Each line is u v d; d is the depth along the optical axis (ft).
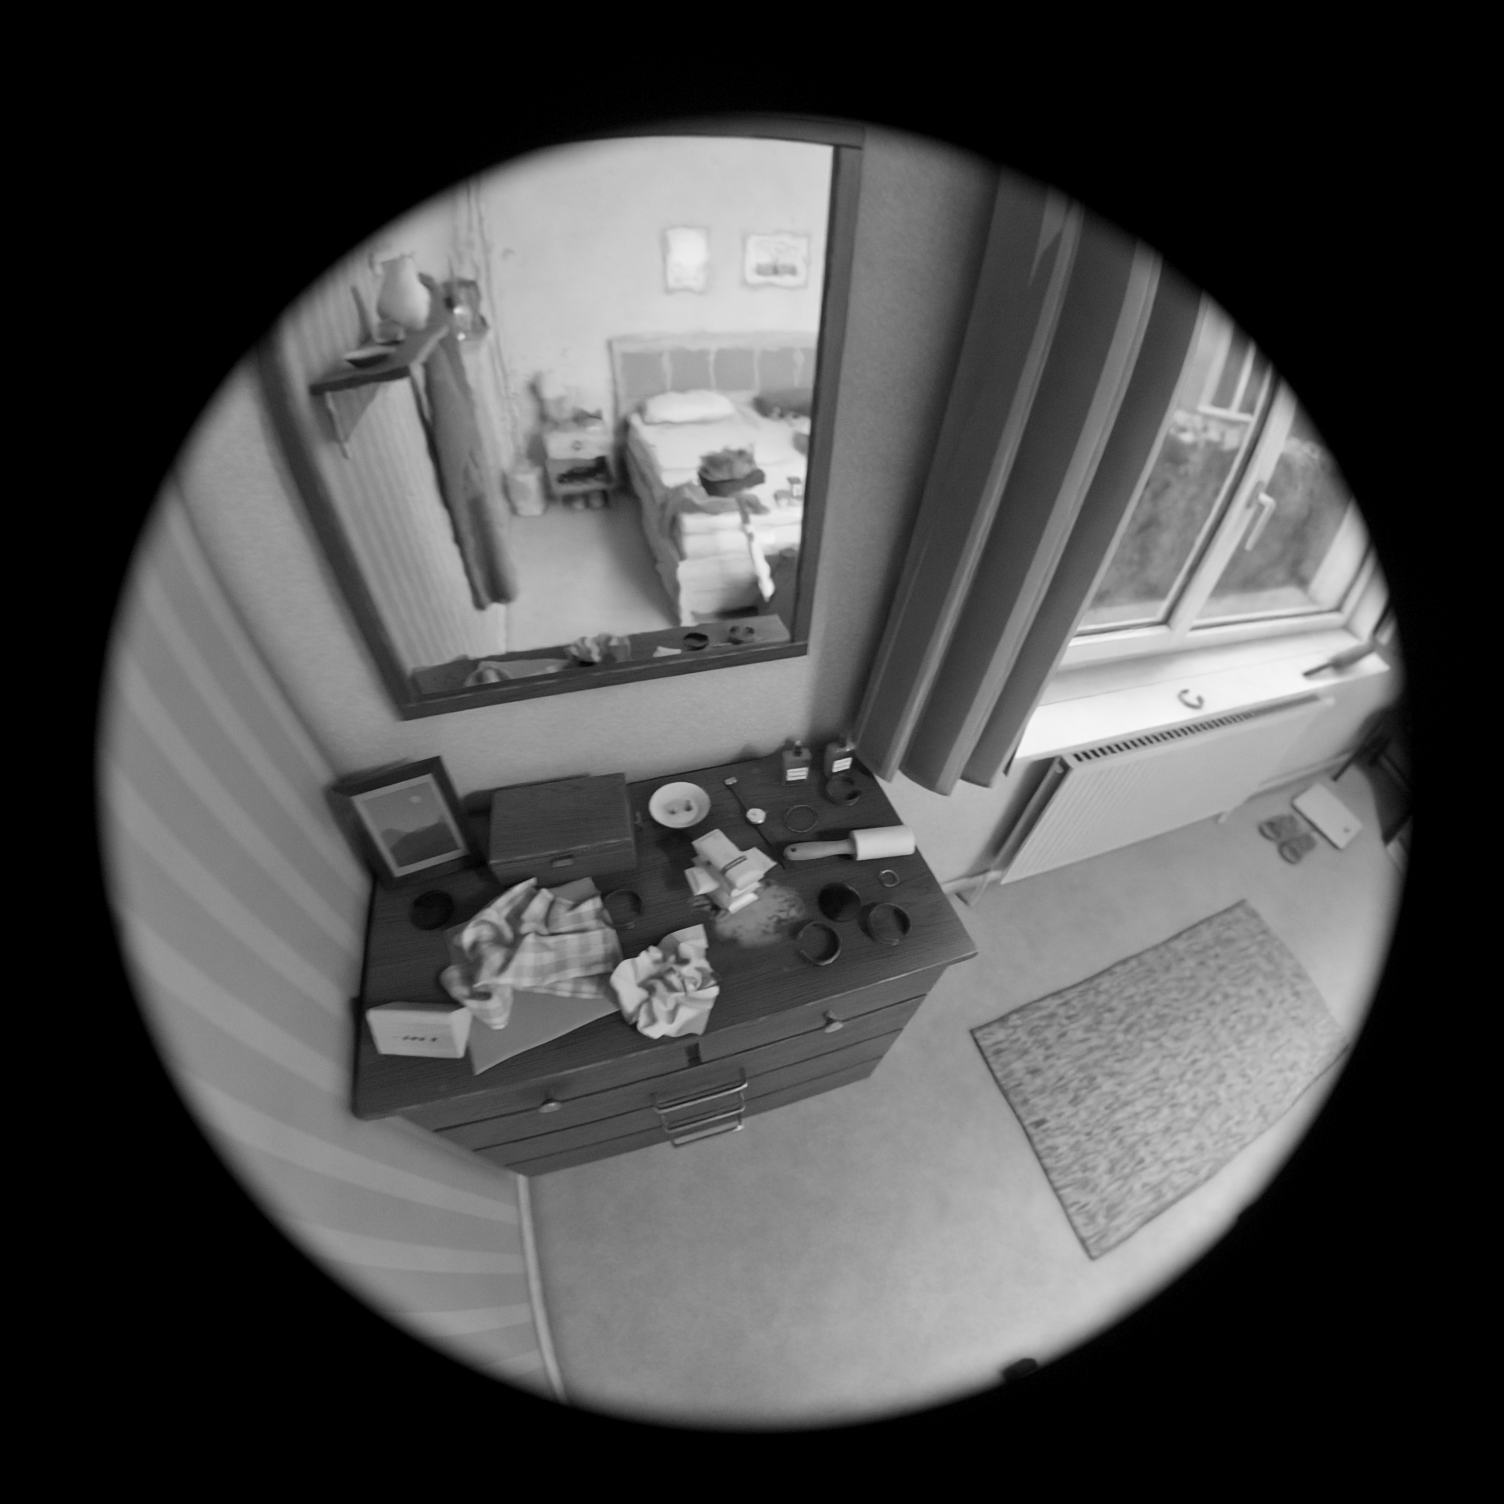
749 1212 4.315
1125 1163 4.510
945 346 2.303
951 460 2.345
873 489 2.719
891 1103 4.927
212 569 1.997
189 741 1.763
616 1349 3.590
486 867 3.121
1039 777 5.237
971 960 5.894
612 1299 3.838
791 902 3.044
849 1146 4.679
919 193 1.827
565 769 3.433
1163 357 1.837
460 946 2.739
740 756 3.813
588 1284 3.898
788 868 3.173
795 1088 4.113
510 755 3.231
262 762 2.226
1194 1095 4.885
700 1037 2.560
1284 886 6.570
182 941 1.538
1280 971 5.741
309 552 2.139
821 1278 3.998
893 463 2.648
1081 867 6.737
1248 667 4.976
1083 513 2.365
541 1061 2.444
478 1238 3.169
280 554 2.101
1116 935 6.111
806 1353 3.628
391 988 2.621
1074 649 4.454
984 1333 3.679
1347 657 4.977
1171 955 5.903
